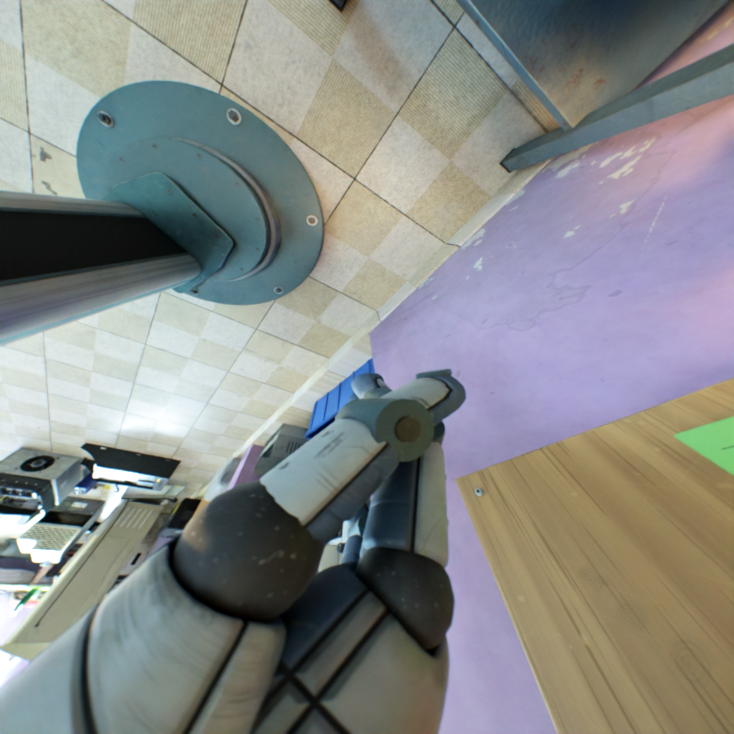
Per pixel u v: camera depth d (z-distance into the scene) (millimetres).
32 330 296
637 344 198
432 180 581
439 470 61
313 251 652
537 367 255
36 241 312
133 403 1168
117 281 375
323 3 414
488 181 583
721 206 207
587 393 206
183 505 1747
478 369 319
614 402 188
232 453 1522
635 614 119
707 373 159
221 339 906
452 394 63
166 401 1159
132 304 804
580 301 260
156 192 479
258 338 904
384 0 412
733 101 254
